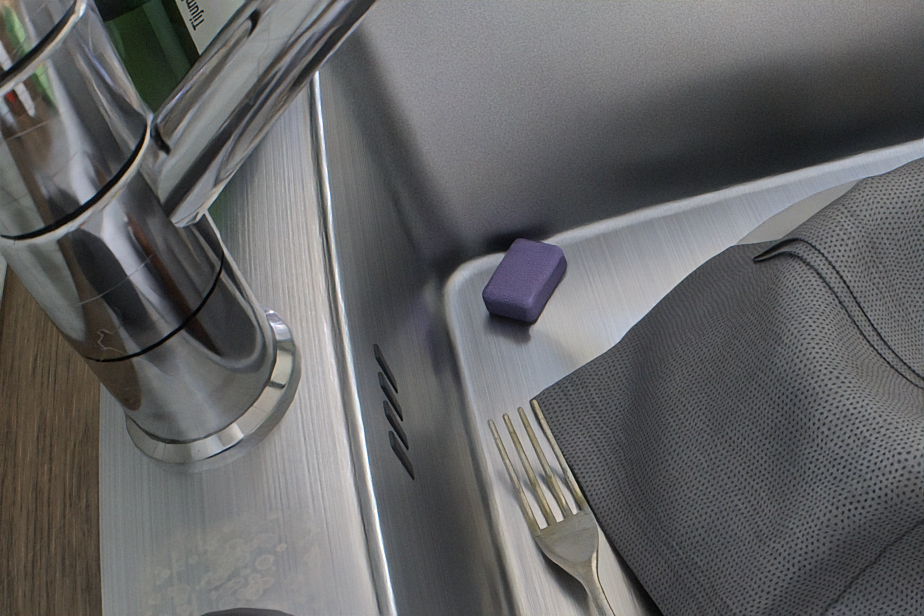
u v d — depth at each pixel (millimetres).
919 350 426
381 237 391
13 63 161
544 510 448
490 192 478
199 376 252
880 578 396
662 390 438
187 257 229
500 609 405
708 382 421
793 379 386
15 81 164
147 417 258
